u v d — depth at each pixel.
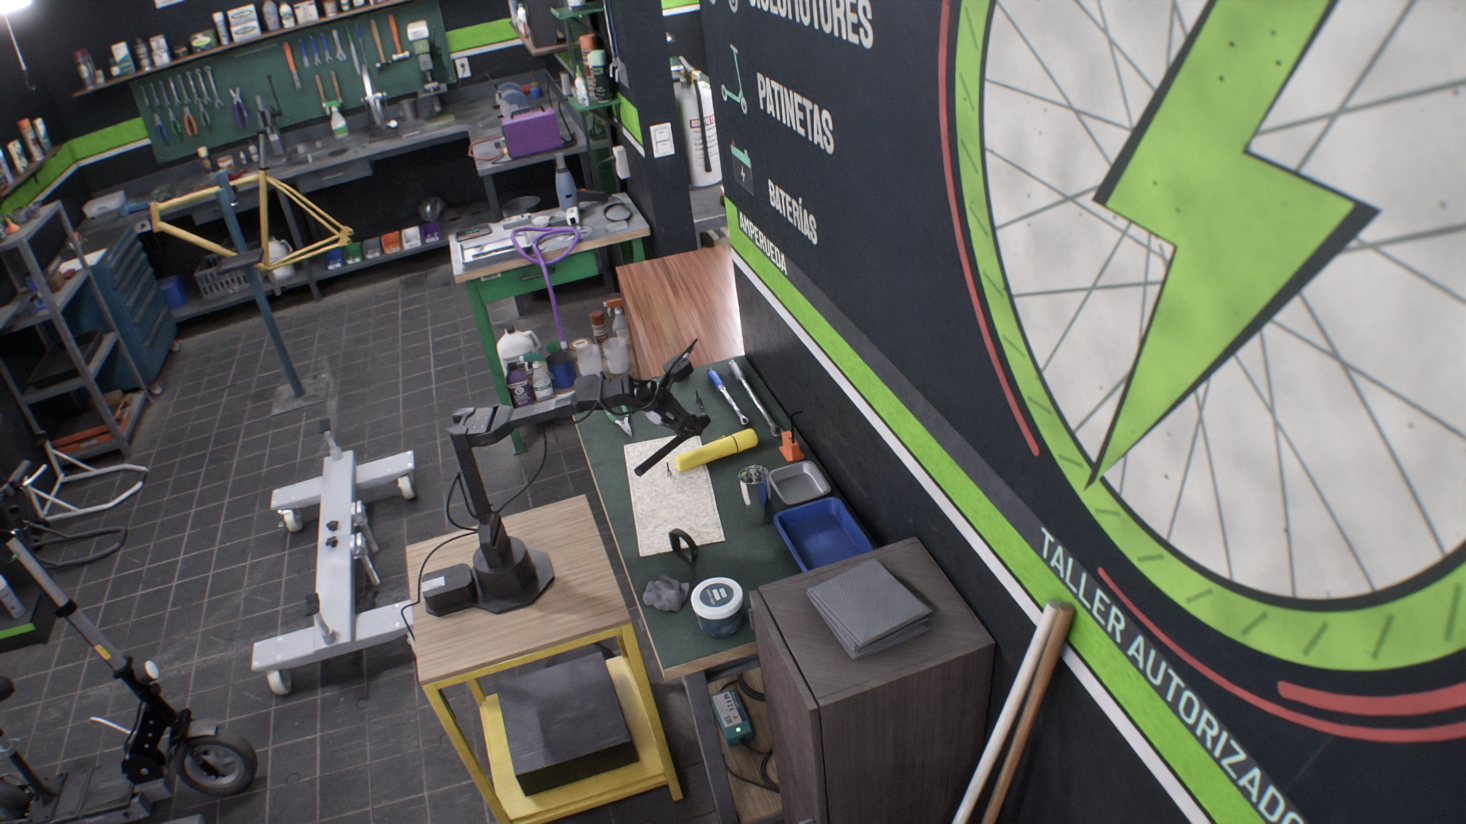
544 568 2.068
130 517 3.701
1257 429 0.741
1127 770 1.106
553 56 5.086
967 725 1.526
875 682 1.381
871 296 1.543
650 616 1.768
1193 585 0.888
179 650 2.984
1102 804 1.193
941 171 1.176
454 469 3.734
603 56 3.233
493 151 4.511
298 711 2.720
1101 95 0.815
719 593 1.695
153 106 4.926
